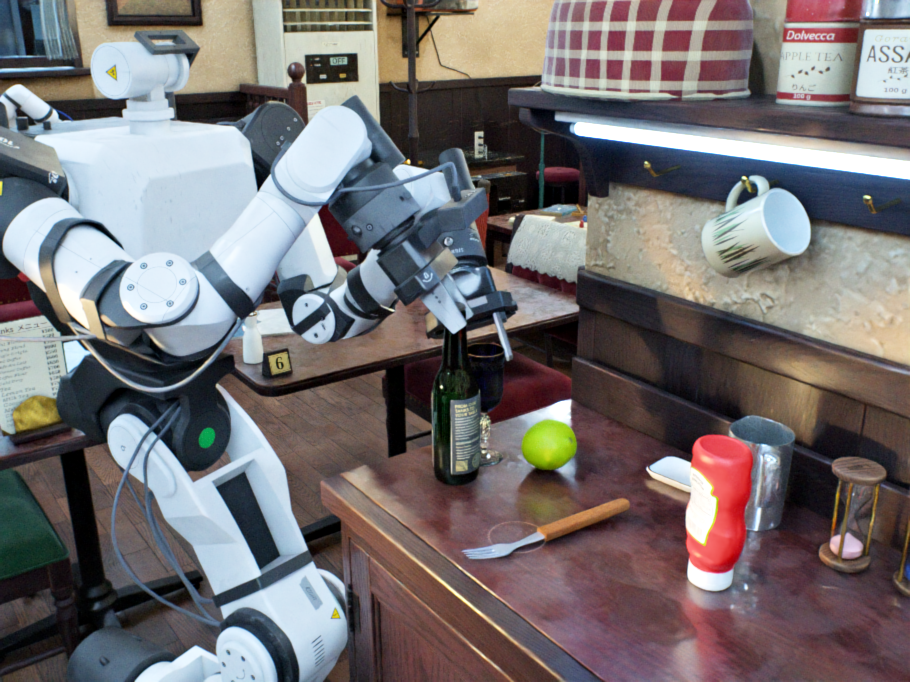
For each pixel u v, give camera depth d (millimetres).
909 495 962
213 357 975
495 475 1158
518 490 1120
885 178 929
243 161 1205
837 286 1018
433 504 1089
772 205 1022
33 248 957
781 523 1042
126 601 2255
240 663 1239
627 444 1239
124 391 1328
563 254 2752
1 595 1849
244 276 962
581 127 1096
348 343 2288
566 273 2730
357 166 1026
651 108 965
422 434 2983
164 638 2189
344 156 995
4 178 985
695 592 918
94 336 938
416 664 1103
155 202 1097
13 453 1718
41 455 1750
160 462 1235
